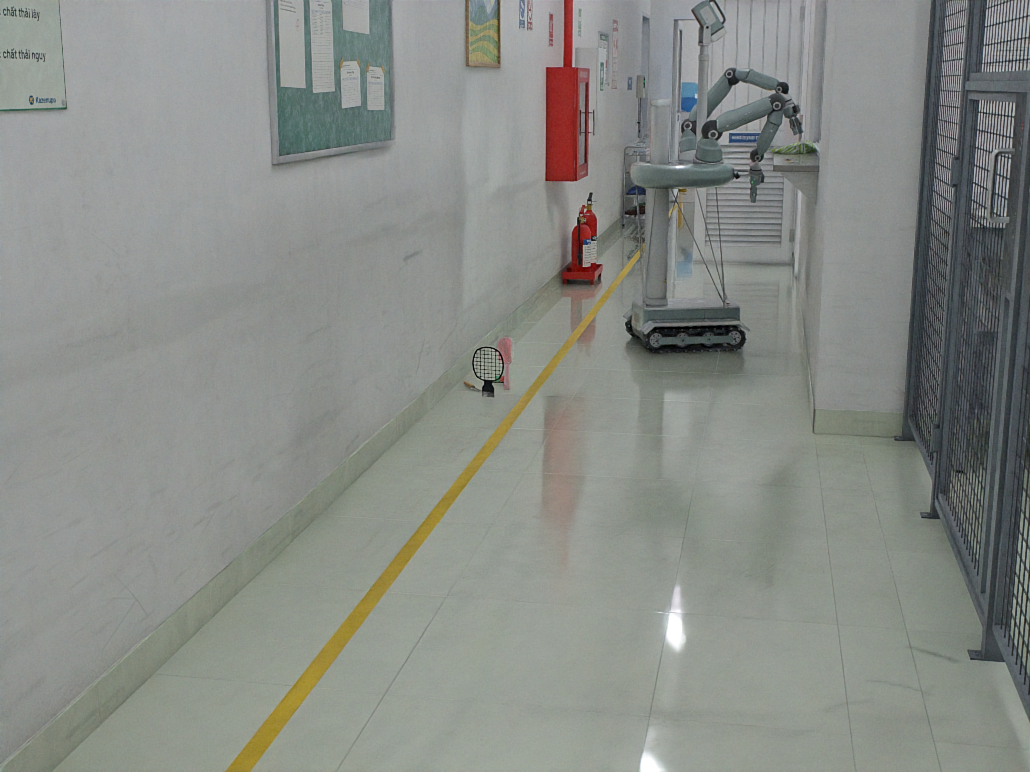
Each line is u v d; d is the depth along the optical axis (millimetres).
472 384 6060
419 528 4151
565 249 9381
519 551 3949
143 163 2984
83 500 2780
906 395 5136
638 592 3632
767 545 4003
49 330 2619
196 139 3255
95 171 2773
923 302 4900
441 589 3652
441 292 5808
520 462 4875
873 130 5000
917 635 3352
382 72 4769
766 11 9848
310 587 3666
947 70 4907
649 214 6874
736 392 5982
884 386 5198
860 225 5083
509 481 4643
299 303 4030
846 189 5064
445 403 5771
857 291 5139
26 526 2566
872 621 3439
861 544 4012
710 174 6647
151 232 3037
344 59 4342
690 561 3868
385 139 4845
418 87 5286
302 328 4065
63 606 2717
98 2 2756
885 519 4243
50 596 2665
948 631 3376
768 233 10196
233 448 3567
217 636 3341
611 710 2949
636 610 3508
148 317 3040
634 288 9007
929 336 4678
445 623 3423
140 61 2950
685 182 6647
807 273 6878
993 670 3152
